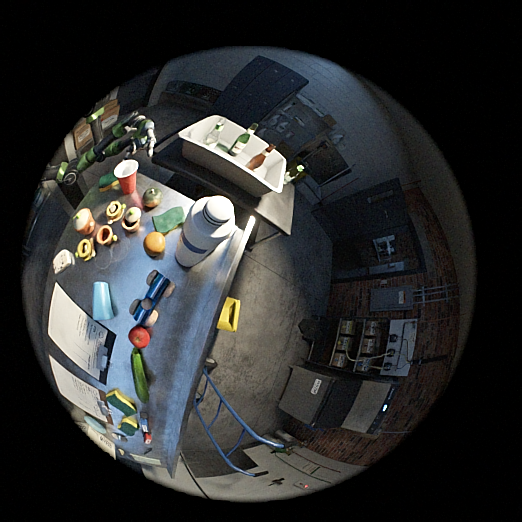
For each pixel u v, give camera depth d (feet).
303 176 7.261
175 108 3.680
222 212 0.582
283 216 2.378
